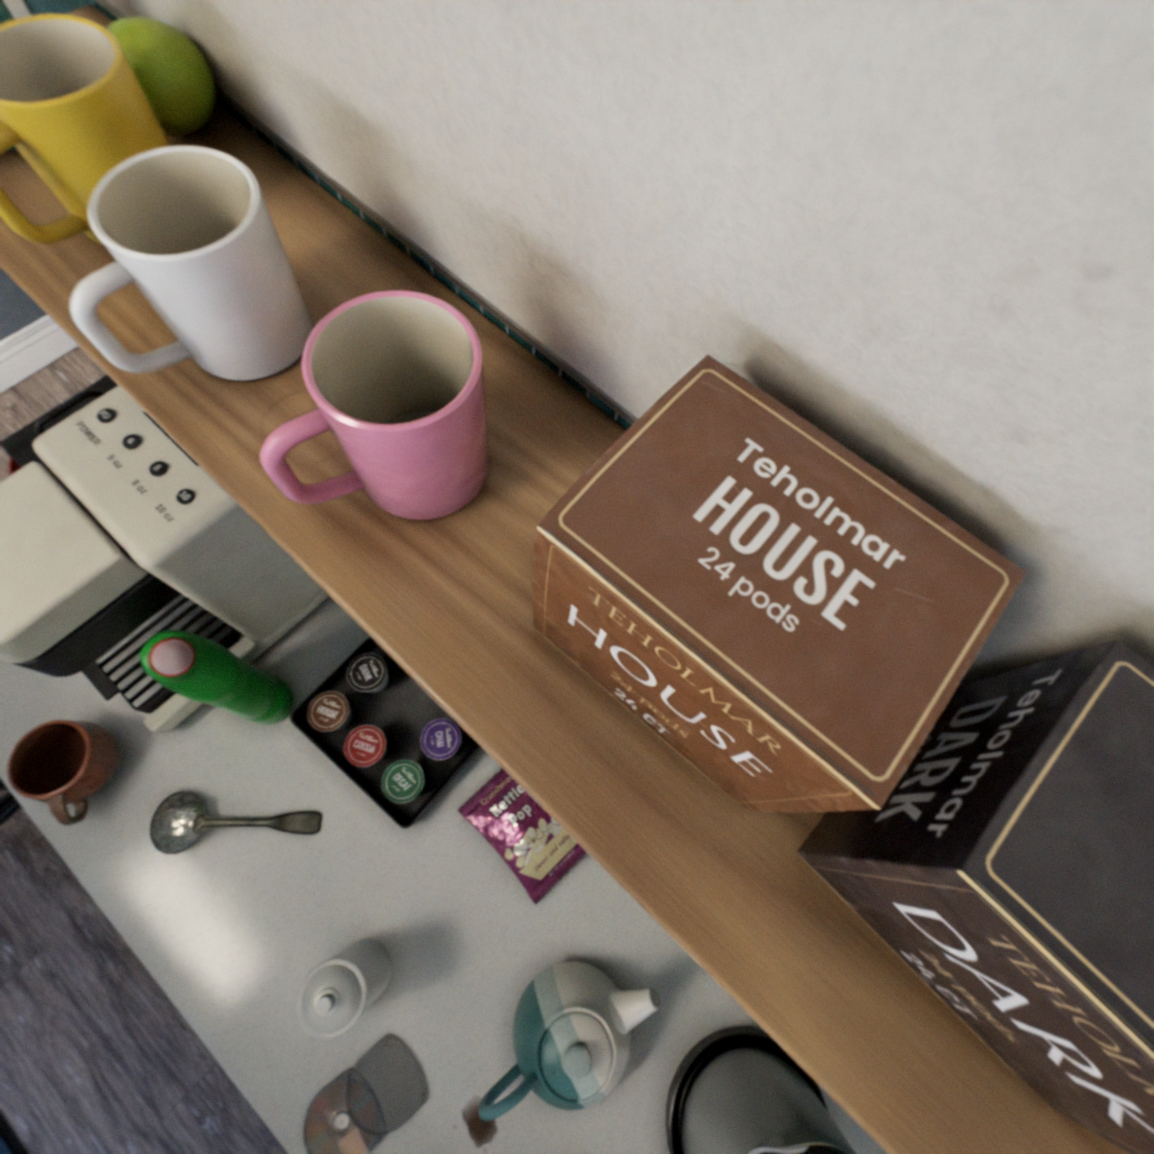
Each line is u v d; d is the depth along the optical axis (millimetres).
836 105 192
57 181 380
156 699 784
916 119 180
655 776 323
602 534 228
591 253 313
